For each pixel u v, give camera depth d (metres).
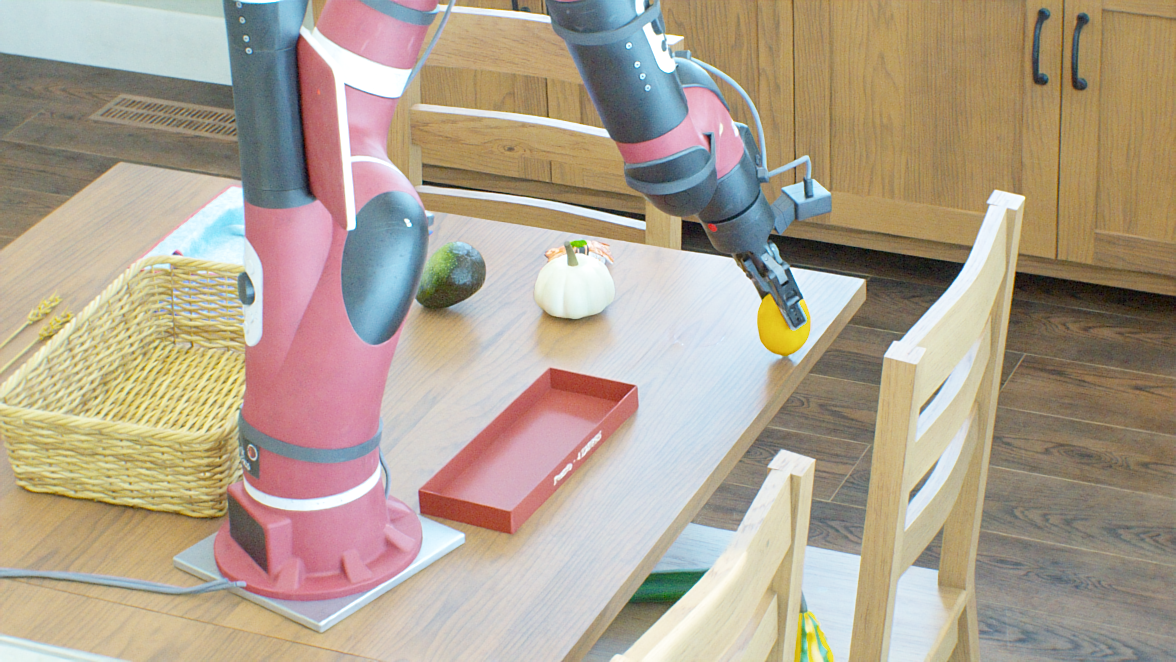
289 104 2.902
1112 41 4.899
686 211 3.207
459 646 3.007
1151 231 5.015
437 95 5.468
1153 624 4.374
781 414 4.950
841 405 4.968
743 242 3.375
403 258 2.992
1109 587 4.463
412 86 4.027
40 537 3.219
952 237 5.160
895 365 3.092
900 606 3.601
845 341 5.160
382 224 2.994
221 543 3.152
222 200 3.926
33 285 3.740
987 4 4.959
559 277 3.577
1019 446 4.830
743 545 2.791
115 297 3.490
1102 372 5.030
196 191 3.960
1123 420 4.889
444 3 5.379
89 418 3.430
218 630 3.049
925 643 3.531
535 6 5.297
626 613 3.611
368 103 3.136
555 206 4.007
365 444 3.057
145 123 6.078
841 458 4.819
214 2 6.177
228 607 3.085
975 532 3.605
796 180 5.235
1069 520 4.630
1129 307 5.227
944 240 5.169
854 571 3.672
